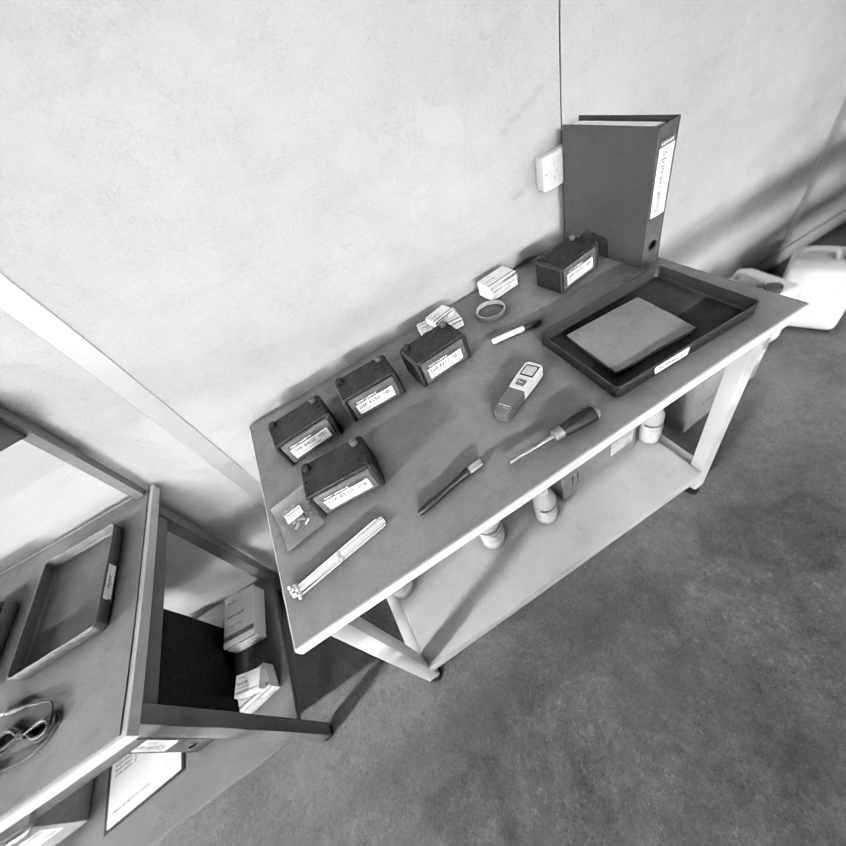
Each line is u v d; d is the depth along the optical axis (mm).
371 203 917
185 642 1120
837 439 1337
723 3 1041
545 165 1027
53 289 748
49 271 731
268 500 880
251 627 1248
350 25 725
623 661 1119
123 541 938
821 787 890
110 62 626
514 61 884
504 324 1033
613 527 1211
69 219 703
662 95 1110
